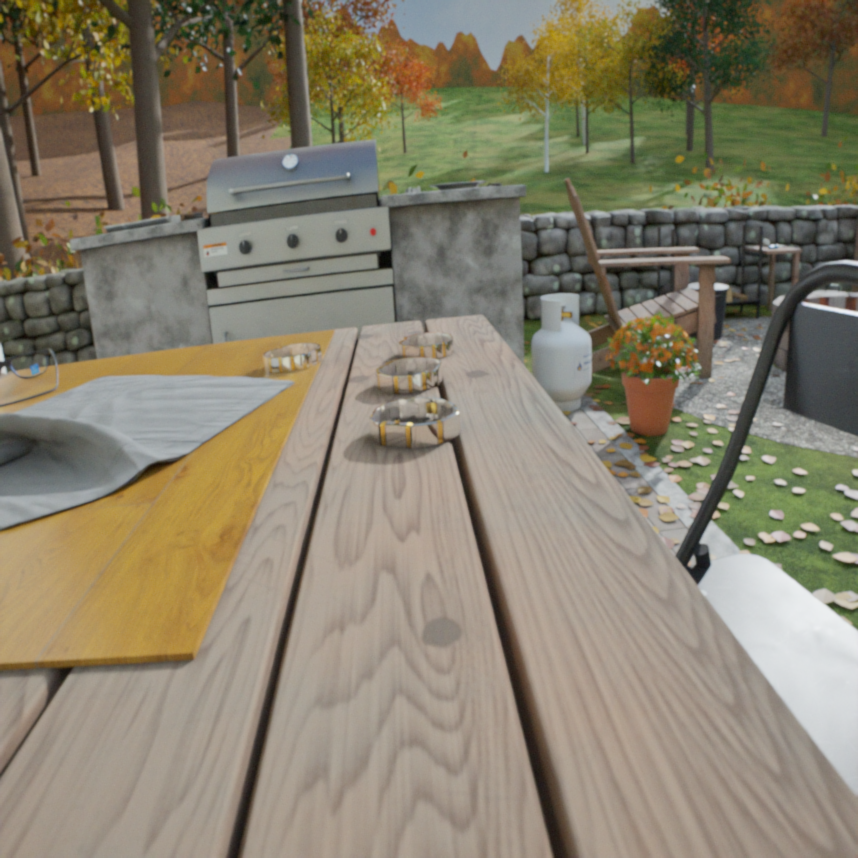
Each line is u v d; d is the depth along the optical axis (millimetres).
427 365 550
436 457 374
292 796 160
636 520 282
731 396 2979
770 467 2205
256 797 161
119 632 227
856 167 7865
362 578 259
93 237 2330
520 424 414
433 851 142
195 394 540
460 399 476
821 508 1886
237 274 2431
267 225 2372
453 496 323
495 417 431
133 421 481
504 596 241
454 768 165
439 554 271
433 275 2504
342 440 415
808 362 720
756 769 152
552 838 161
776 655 615
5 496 356
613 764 160
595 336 3848
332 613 237
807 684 571
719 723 168
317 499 362
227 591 256
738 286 5242
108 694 199
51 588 259
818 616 662
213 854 145
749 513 1912
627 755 162
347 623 231
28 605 247
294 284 2472
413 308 2533
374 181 2407
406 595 245
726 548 1732
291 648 219
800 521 1828
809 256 5115
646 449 2450
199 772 168
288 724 185
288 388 538
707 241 5041
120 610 241
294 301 2475
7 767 179
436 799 156
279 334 2505
